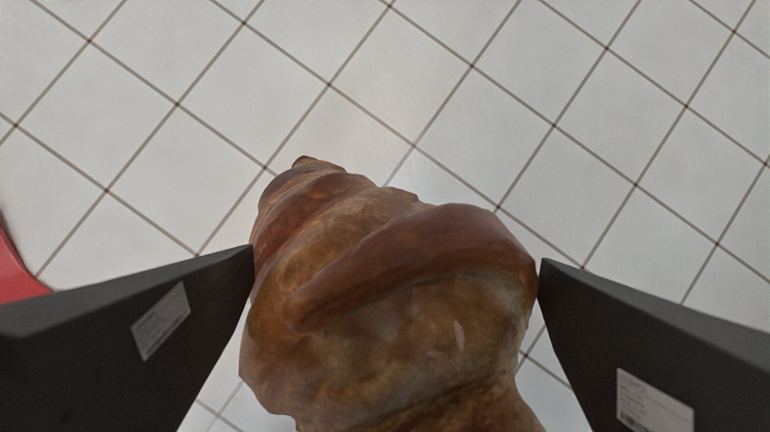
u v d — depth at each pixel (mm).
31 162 166
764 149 189
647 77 188
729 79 191
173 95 172
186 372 76
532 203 179
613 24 189
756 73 192
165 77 172
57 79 169
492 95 182
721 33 192
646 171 184
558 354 88
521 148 181
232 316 91
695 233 183
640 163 184
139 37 173
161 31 174
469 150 179
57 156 166
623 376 67
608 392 71
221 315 86
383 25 181
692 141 187
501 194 178
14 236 163
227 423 162
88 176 167
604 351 72
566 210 180
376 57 180
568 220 179
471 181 178
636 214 182
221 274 85
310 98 176
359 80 178
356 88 178
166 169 169
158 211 167
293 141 174
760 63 193
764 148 189
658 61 189
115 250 165
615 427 70
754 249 184
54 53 170
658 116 187
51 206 165
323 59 178
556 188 180
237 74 175
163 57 173
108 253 165
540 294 99
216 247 168
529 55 185
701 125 188
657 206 183
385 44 180
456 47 183
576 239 179
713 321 60
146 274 72
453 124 179
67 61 170
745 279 183
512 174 179
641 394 63
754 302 182
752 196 186
